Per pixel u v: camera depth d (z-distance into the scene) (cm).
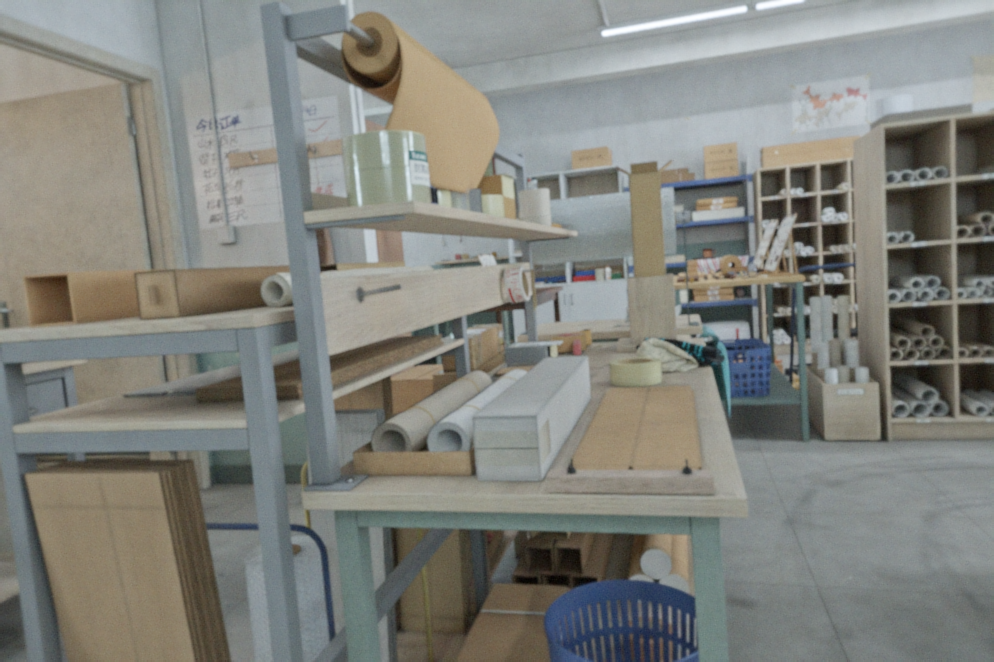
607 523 86.8
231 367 146.1
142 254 345.9
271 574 93.4
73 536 102.6
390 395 182.2
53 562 104.6
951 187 328.2
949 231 333.0
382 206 88.9
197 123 347.1
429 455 96.5
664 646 118.6
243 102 339.5
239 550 272.3
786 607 197.8
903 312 386.5
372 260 337.6
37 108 353.1
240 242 348.6
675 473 82.7
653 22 577.4
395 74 102.3
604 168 675.4
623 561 189.4
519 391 106.9
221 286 105.5
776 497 282.7
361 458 99.3
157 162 342.7
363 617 97.4
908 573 212.6
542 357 178.6
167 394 117.9
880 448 337.4
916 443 341.3
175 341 93.3
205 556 103.6
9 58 371.5
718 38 597.6
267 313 92.7
